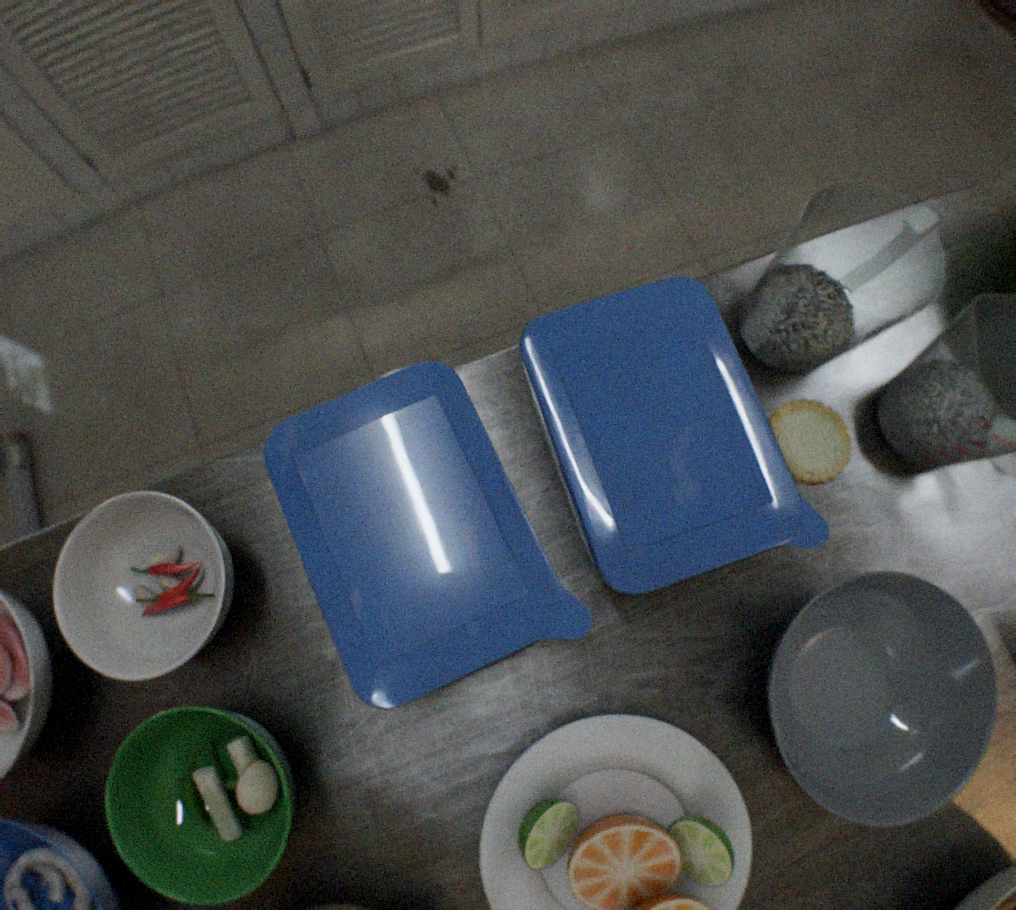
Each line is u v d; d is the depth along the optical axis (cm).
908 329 43.8
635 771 36.2
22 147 110.8
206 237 136.8
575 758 35.8
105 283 134.4
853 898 34.5
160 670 33.1
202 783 33.4
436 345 129.7
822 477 40.8
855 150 141.9
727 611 39.1
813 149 141.8
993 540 39.9
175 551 38.7
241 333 130.8
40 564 40.1
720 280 44.8
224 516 40.8
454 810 36.3
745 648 38.5
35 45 93.3
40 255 136.8
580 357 34.6
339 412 34.1
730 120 143.7
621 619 39.0
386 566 31.9
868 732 36.2
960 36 153.7
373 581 31.7
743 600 39.2
